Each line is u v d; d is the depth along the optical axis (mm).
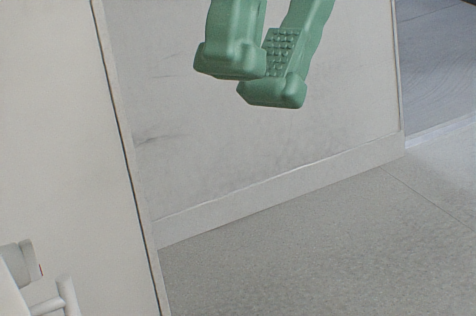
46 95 1026
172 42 2626
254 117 2829
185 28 2627
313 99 2898
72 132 1054
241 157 2860
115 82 1051
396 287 2510
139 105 2651
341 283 2560
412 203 2862
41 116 1032
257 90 485
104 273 1138
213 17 454
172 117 2710
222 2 453
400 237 2712
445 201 2845
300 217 2883
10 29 983
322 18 508
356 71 2929
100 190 1095
